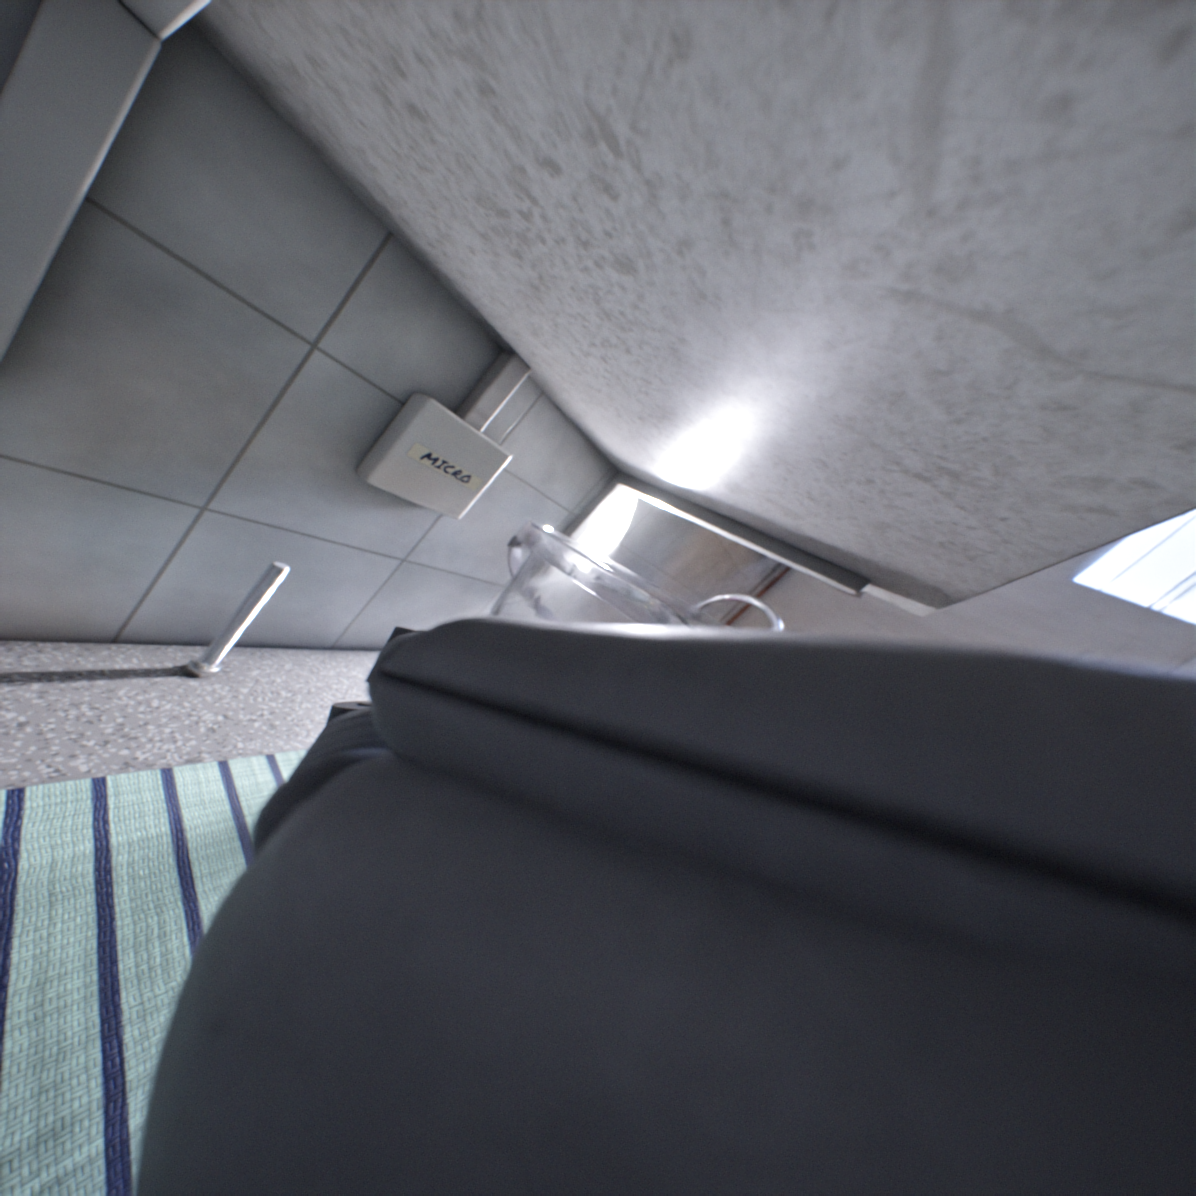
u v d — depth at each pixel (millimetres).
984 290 94
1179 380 90
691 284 142
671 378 213
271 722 294
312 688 350
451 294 265
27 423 196
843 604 1545
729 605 1454
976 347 108
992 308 96
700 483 368
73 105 144
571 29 89
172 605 296
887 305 110
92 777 205
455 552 434
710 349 171
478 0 93
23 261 159
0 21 134
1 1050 125
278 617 358
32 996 137
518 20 93
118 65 144
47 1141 116
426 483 324
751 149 92
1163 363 88
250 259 203
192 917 175
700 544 855
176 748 241
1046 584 1304
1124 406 101
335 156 186
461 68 111
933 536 222
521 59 101
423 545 400
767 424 204
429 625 494
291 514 302
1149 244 72
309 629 388
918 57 66
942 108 70
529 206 148
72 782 197
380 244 228
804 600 1607
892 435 160
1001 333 101
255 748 268
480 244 190
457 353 293
